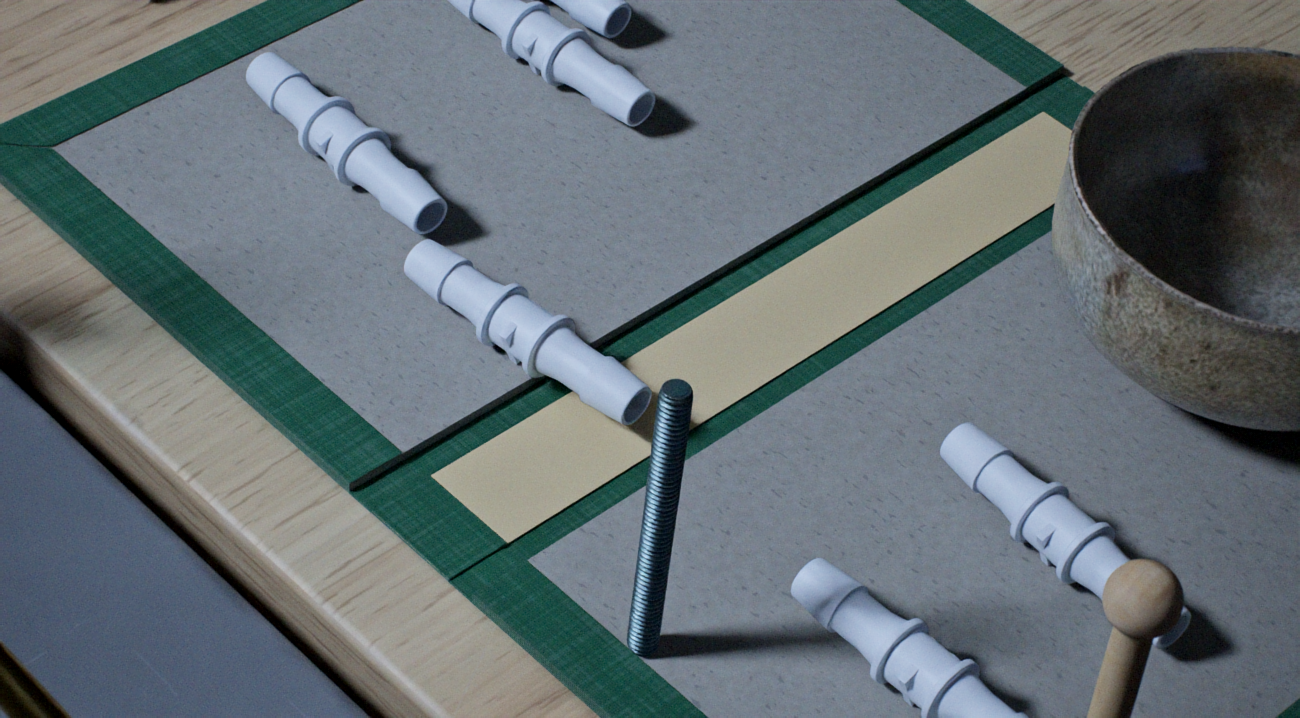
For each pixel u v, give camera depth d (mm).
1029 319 646
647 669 565
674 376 626
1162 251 649
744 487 602
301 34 696
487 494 597
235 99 677
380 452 600
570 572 582
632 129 681
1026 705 567
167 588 574
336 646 576
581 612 574
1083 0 736
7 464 593
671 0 718
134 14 701
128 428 605
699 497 599
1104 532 584
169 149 662
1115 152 644
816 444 613
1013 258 660
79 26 696
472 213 656
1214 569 597
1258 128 654
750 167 675
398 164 647
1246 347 585
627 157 674
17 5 699
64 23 696
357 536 587
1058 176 685
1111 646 455
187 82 680
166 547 581
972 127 696
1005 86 704
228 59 687
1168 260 648
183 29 698
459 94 685
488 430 611
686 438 525
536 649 566
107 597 571
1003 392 629
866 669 570
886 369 631
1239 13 738
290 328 624
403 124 676
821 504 601
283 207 652
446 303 626
